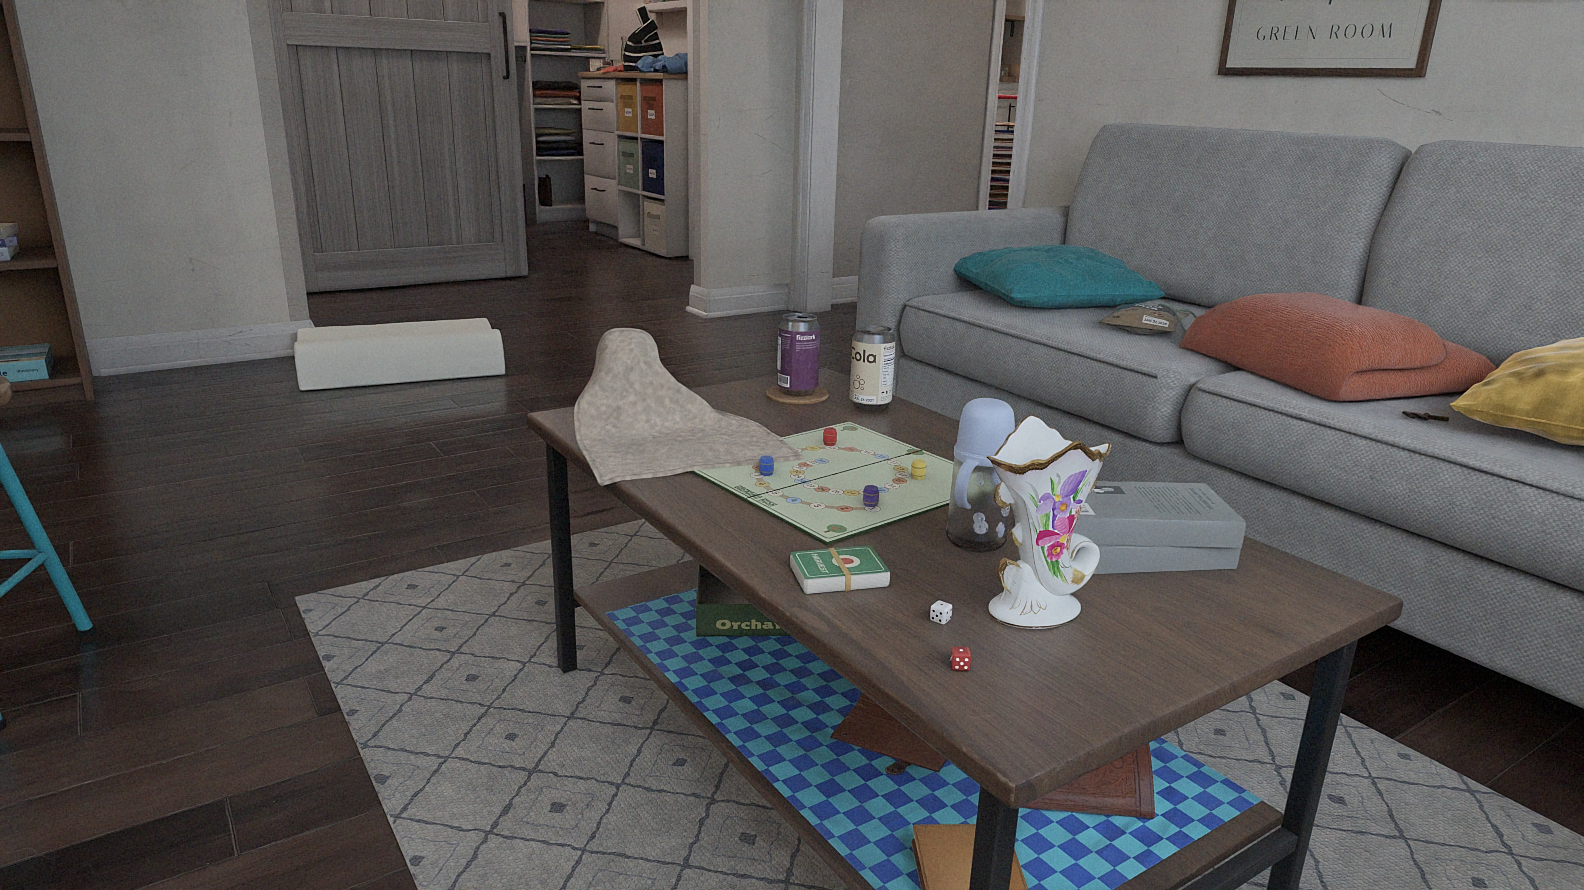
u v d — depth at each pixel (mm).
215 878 1202
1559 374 1429
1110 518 1040
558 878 1210
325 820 1300
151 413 2805
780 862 1245
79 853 1234
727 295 4171
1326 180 2089
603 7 6533
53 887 1182
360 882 1202
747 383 1683
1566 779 1450
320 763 1407
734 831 1294
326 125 4211
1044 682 855
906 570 1047
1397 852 1291
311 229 4293
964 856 1022
